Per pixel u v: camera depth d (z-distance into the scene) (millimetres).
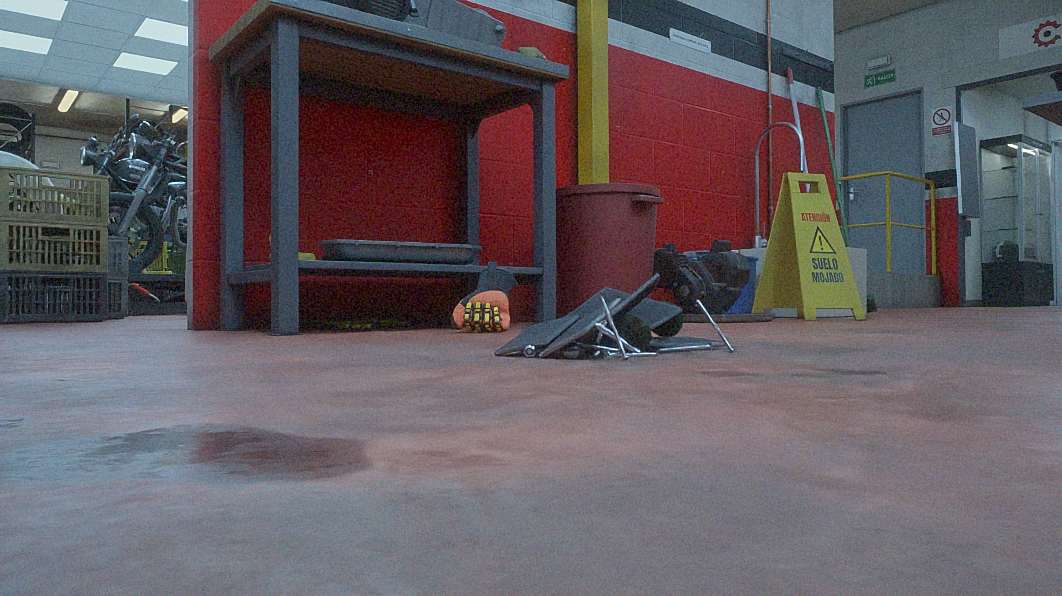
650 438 399
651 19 3266
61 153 13225
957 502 268
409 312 2479
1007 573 198
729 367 826
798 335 1587
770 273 2963
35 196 3028
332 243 1899
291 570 204
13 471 326
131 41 7545
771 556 213
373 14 1976
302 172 2252
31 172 3015
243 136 2063
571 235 2437
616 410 503
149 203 5464
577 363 892
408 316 2476
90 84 9006
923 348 1132
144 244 5892
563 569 204
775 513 256
